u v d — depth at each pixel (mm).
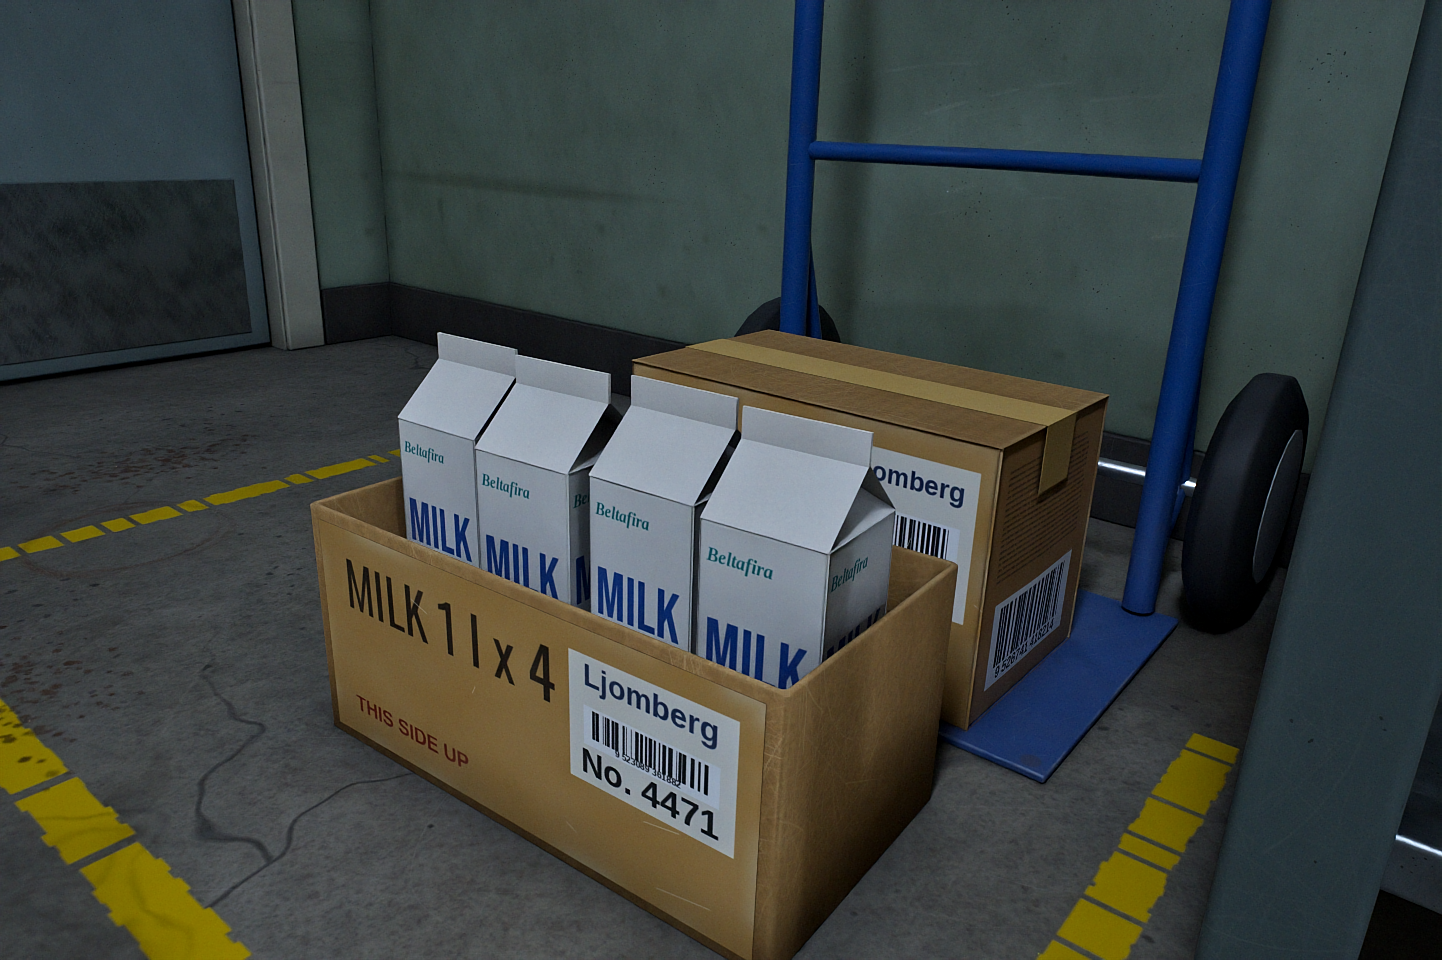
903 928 490
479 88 1460
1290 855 290
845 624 467
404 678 569
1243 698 704
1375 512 256
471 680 531
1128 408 984
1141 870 534
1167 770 619
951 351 1088
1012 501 612
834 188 1131
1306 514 267
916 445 614
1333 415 257
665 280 1323
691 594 499
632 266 1354
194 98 1437
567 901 499
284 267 1555
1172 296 934
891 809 534
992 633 638
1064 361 1013
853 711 463
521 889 505
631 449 518
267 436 1181
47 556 851
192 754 600
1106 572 899
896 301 1116
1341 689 271
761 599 462
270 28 1456
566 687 486
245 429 1203
